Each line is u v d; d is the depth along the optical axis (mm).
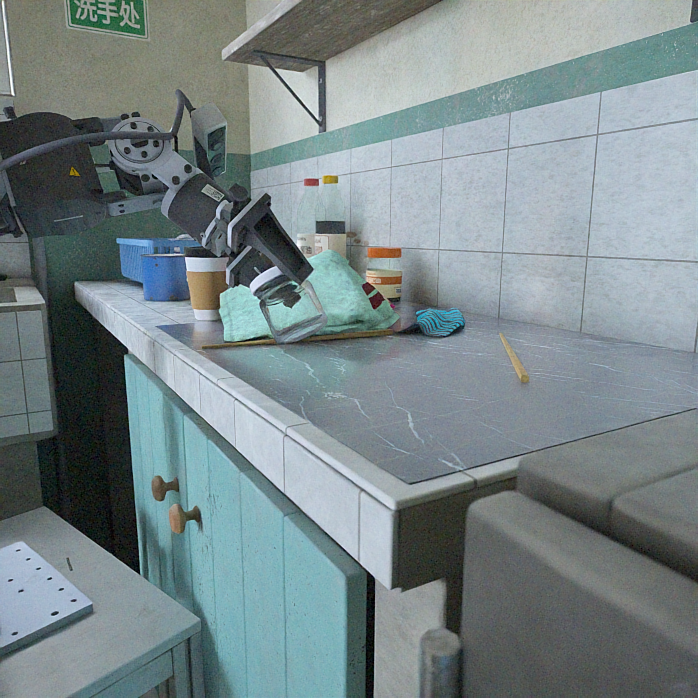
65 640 663
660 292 673
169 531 850
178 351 646
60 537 885
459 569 323
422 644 188
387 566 298
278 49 1200
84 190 511
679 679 123
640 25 669
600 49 715
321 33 1102
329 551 408
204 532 675
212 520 640
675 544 148
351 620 385
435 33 969
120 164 529
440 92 973
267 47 1187
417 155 1031
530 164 817
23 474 1129
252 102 1660
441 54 962
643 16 665
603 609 138
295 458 386
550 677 154
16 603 713
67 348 1552
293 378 526
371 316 730
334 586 391
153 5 1512
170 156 534
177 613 710
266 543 498
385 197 1128
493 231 891
